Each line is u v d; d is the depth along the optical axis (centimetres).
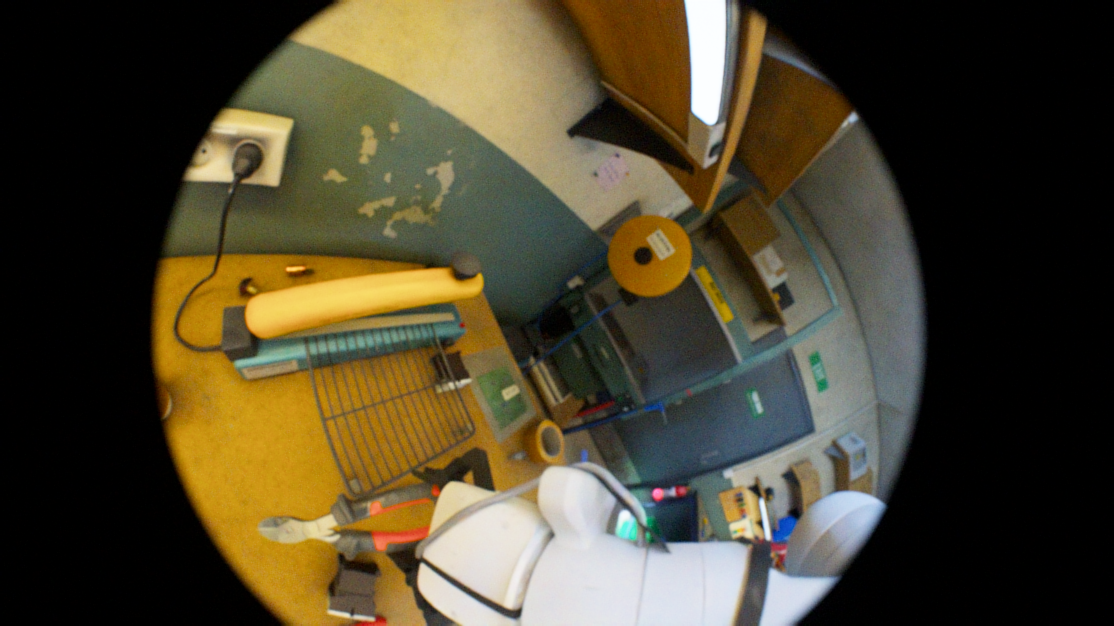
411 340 35.0
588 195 57.7
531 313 152.2
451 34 12.3
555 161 41.2
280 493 13.4
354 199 27.0
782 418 118.8
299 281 26.5
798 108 19.0
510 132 30.5
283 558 8.9
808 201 83.7
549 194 50.9
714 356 136.9
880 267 42.1
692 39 5.9
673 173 32.6
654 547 7.5
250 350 13.7
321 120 13.6
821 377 96.9
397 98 17.2
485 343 56.1
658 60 12.1
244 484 10.1
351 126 17.0
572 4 10.5
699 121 13.4
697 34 5.2
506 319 136.6
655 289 71.0
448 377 38.2
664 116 20.7
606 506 11.7
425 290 27.6
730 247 127.0
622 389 130.7
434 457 27.7
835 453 78.6
